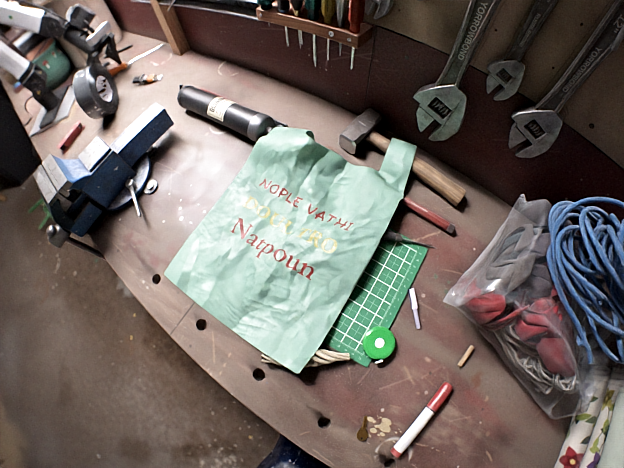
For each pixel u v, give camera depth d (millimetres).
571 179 331
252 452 1005
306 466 764
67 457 924
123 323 1236
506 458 301
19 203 1589
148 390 1107
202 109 531
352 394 363
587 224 229
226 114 508
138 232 473
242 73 636
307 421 349
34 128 626
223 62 663
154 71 678
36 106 697
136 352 1180
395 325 400
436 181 463
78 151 573
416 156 516
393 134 539
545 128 290
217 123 568
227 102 515
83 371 1126
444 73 335
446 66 325
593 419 271
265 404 360
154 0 520
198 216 481
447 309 404
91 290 1306
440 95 366
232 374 378
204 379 1137
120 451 972
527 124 310
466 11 259
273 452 870
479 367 365
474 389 352
